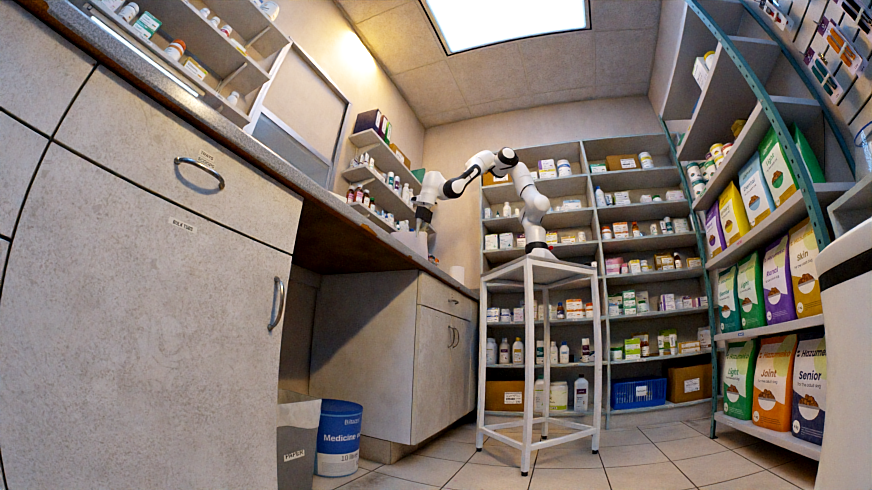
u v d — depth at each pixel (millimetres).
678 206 1742
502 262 2355
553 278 1579
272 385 553
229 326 482
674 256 1843
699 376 1347
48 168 182
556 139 2516
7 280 124
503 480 949
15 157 127
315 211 792
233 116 914
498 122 2806
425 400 1225
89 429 197
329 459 909
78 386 202
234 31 1002
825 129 438
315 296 1514
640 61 1934
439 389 1376
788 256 585
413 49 2148
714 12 723
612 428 1479
